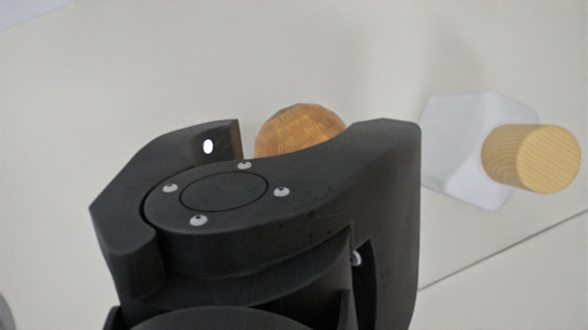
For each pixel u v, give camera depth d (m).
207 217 0.116
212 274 0.115
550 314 0.326
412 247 0.173
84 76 0.268
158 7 0.269
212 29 0.275
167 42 0.272
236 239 0.111
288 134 0.238
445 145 0.249
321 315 0.117
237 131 0.219
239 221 0.113
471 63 0.298
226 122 0.206
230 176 0.137
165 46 0.272
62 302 0.280
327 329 0.120
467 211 0.309
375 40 0.288
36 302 0.278
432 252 0.309
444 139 0.253
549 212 0.317
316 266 0.116
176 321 0.097
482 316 0.319
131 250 0.106
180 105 0.277
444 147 0.250
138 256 0.108
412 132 0.171
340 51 0.286
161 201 0.127
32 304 0.278
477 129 0.228
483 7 0.296
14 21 0.982
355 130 0.168
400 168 0.148
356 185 0.129
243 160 0.147
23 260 0.274
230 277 0.115
